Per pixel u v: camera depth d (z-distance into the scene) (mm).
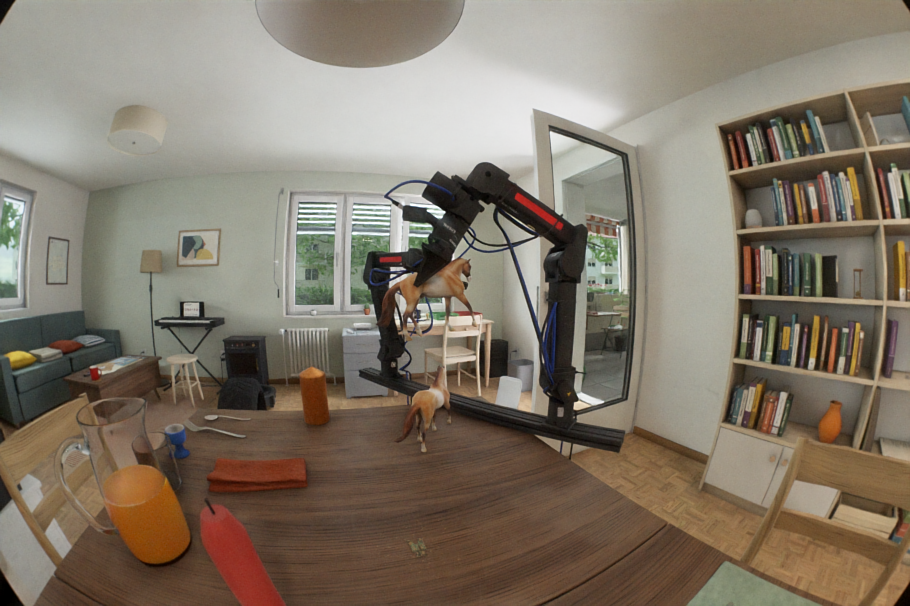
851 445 389
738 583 134
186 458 393
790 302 907
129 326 2168
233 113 1582
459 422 748
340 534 323
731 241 1263
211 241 2601
